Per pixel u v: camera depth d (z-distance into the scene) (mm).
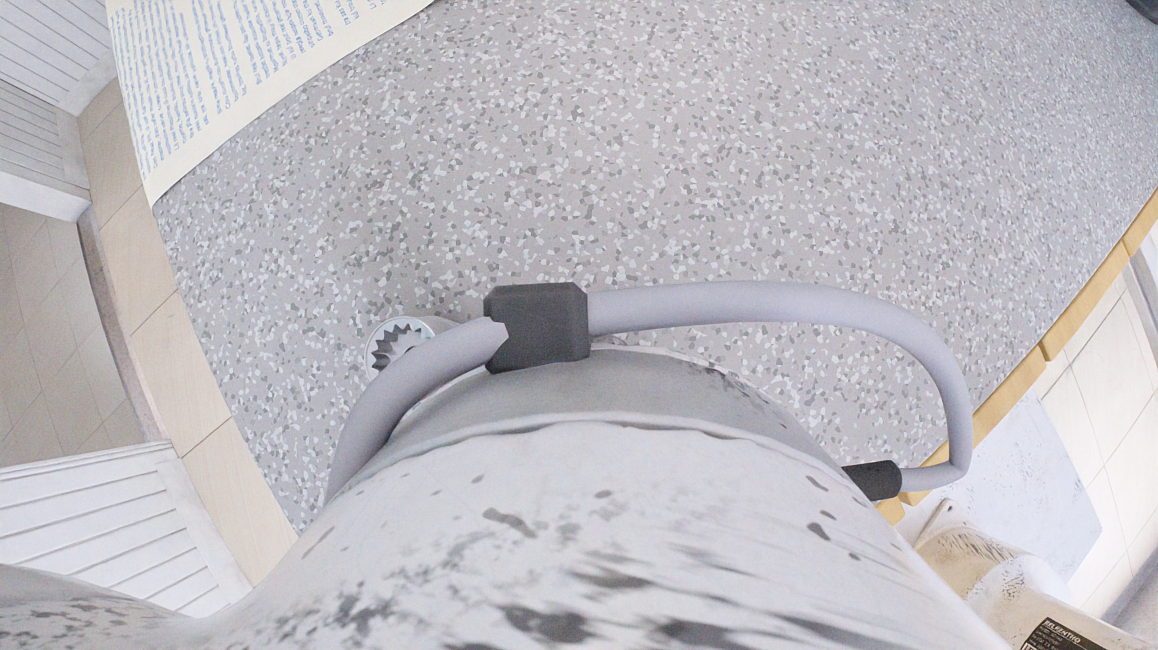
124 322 1138
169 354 1132
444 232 179
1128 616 999
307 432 175
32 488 631
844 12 186
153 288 1144
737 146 181
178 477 1067
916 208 179
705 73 183
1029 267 178
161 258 1150
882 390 175
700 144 181
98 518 758
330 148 182
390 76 184
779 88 183
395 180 181
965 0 188
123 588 722
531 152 181
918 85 183
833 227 179
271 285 179
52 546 614
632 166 181
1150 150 182
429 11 186
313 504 173
